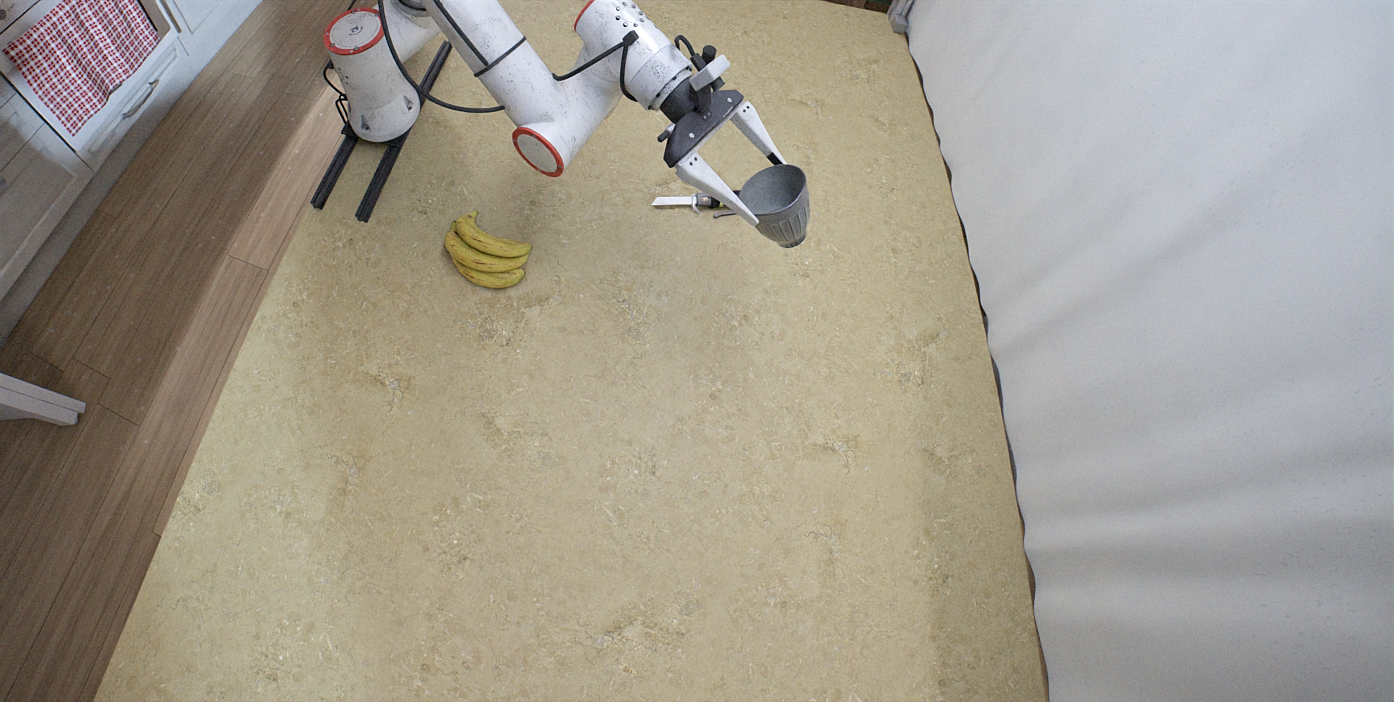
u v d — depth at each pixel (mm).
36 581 574
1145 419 465
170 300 1166
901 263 924
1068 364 627
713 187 571
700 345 772
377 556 470
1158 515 395
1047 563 518
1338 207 308
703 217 939
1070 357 629
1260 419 326
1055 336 672
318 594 416
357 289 720
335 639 387
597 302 795
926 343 813
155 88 1483
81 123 1105
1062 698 392
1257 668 229
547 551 526
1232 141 444
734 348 775
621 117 1071
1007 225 852
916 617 501
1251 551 282
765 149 647
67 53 1032
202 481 458
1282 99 386
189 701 288
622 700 409
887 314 847
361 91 818
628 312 792
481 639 432
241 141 1621
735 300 835
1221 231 437
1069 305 653
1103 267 607
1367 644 169
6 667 448
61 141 1082
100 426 859
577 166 971
